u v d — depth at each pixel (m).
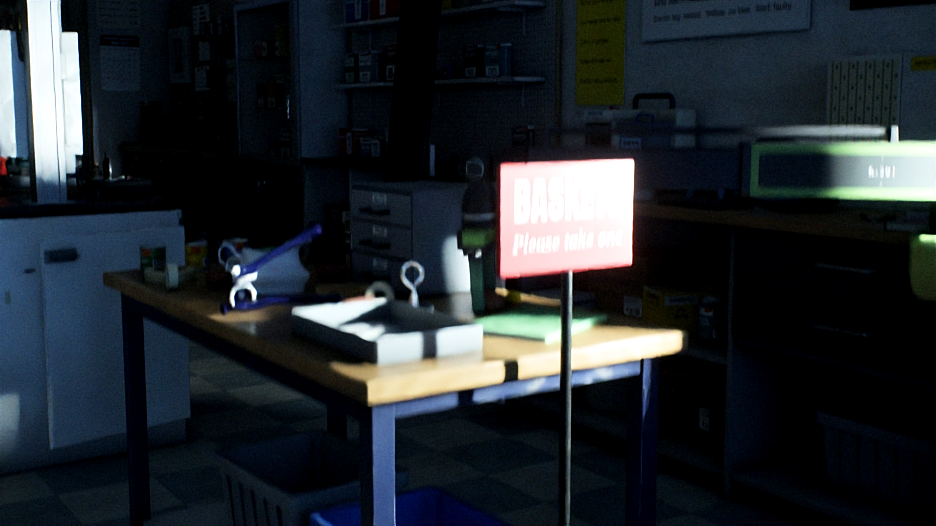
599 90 4.488
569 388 1.666
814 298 2.954
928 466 2.878
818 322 2.948
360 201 2.365
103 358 3.564
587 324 1.919
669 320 3.614
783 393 3.378
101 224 3.631
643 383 1.894
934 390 3.326
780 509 3.183
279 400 4.424
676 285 3.756
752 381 3.291
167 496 3.330
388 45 5.633
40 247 3.392
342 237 2.732
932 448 2.847
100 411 3.574
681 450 3.499
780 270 3.042
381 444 1.606
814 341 2.964
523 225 1.587
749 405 3.295
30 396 3.564
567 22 4.632
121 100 8.418
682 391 3.746
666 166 1.948
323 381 1.647
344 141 6.050
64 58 3.530
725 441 3.276
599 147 1.975
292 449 2.654
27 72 3.513
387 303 1.980
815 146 1.890
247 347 1.887
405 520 2.252
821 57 3.576
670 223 4.210
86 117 8.371
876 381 3.494
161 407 3.736
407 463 3.632
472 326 1.761
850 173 1.884
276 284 2.273
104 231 3.639
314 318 1.798
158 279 2.417
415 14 4.466
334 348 1.742
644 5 4.223
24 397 3.553
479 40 5.144
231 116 7.580
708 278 3.816
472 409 4.284
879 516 2.933
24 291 3.518
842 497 3.076
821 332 2.942
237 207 7.818
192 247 2.609
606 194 1.670
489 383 1.712
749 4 3.793
